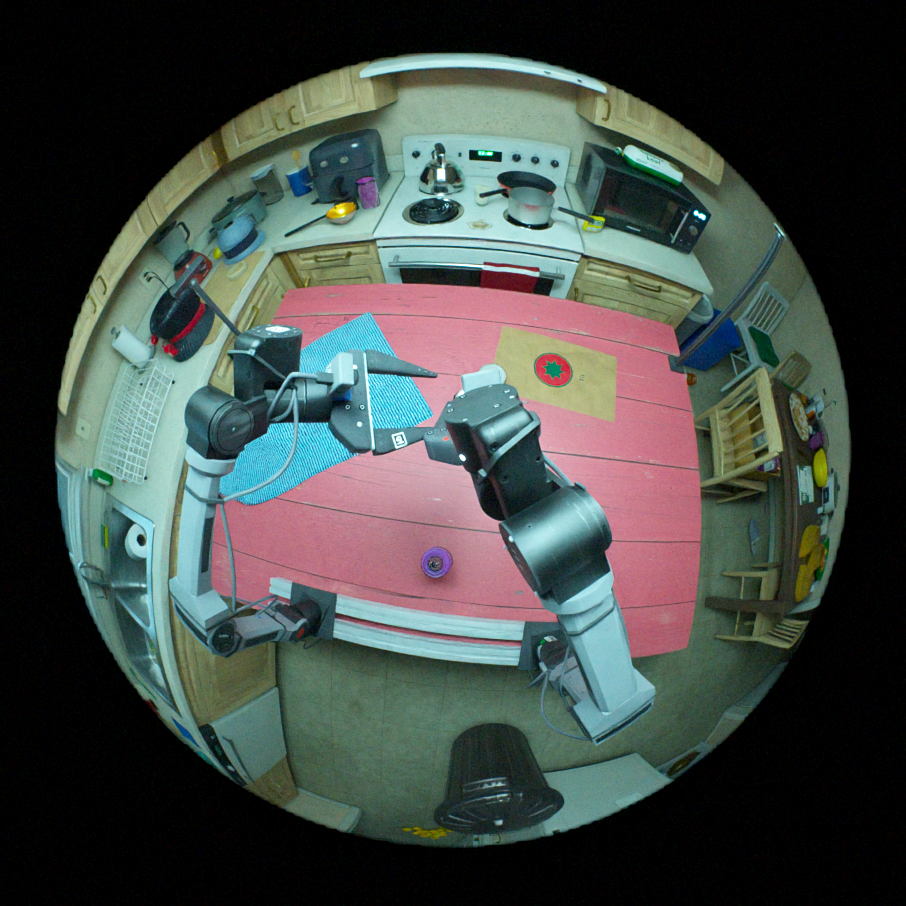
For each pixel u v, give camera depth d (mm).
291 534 739
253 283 911
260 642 391
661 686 1164
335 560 719
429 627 632
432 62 257
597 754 1044
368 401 373
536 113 690
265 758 754
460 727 1184
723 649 1168
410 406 829
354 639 624
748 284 431
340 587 699
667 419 804
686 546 693
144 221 346
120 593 563
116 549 633
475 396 231
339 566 714
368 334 906
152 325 621
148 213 335
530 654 600
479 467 220
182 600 238
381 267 1118
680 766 656
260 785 494
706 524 1442
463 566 710
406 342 896
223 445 233
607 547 175
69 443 385
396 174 1076
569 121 688
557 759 1066
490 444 184
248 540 733
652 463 767
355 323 922
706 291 859
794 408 837
